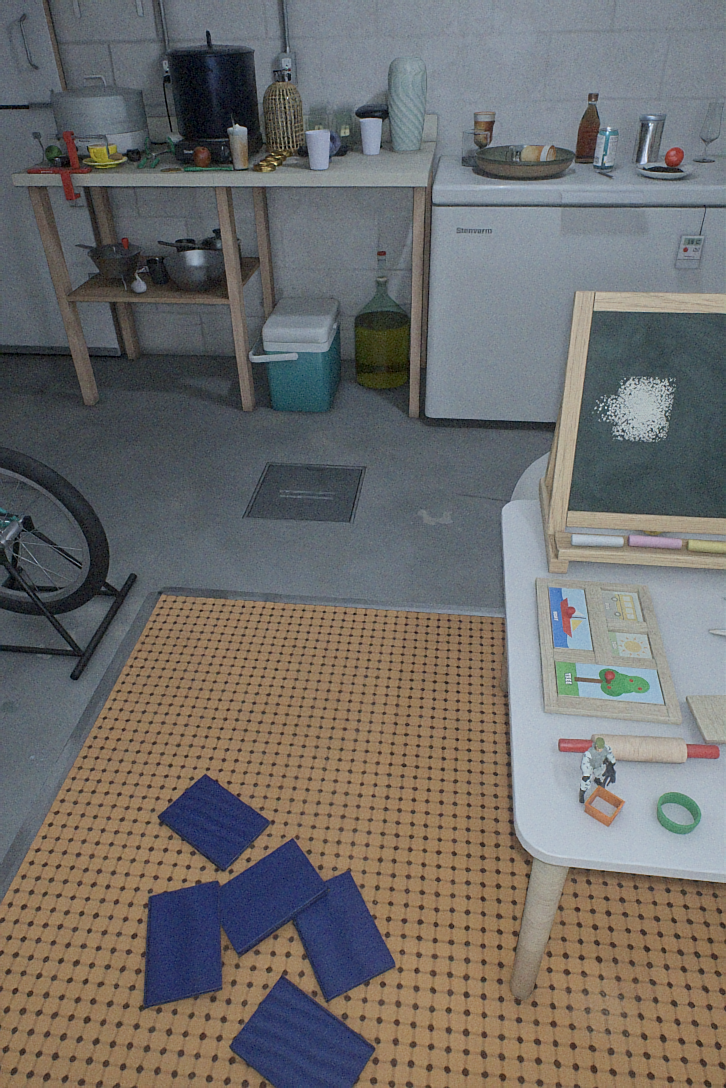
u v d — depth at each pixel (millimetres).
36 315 3411
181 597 2080
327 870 1423
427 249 3011
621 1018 1208
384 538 2291
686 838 919
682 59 2596
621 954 1287
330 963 1276
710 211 2299
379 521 2365
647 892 1374
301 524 2362
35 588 2113
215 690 1798
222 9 2678
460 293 2545
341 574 2155
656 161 2545
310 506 2447
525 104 2734
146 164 2592
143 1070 1165
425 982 1258
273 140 2678
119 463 2699
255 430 2879
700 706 1050
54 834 1498
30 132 2947
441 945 1306
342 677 1823
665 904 1355
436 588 2094
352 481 2565
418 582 2117
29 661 1901
